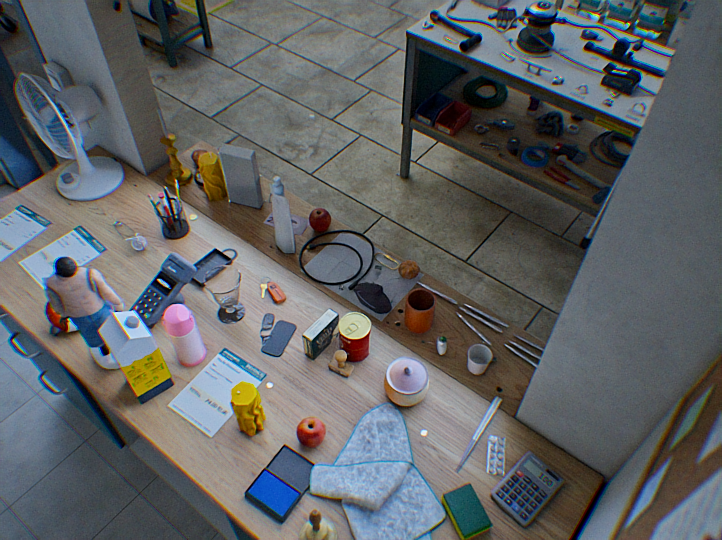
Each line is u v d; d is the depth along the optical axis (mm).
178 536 2180
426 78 3084
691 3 3740
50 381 2436
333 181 3362
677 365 1058
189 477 1405
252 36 4296
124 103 1831
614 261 1004
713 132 774
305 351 1591
